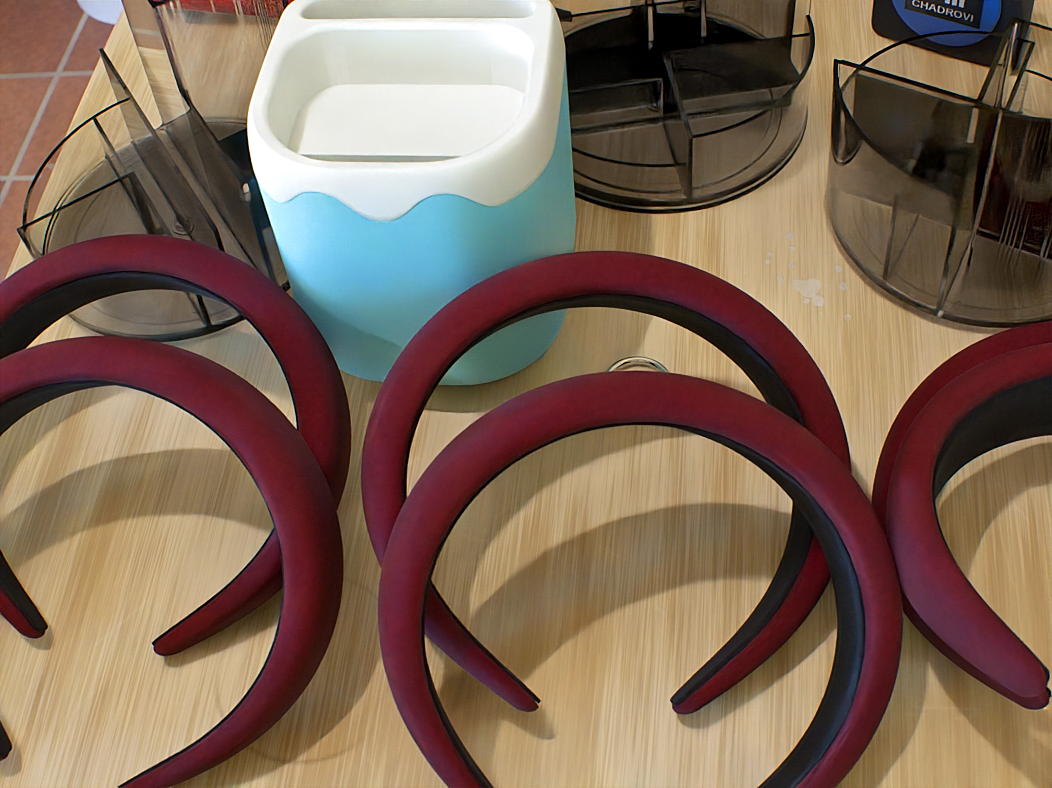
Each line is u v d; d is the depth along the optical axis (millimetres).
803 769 439
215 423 465
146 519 544
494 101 517
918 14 647
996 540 506
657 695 483
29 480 560
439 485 427
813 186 617
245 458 463
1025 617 486
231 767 480
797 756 451
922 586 421
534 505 533
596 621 502
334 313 522
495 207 475
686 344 571
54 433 573
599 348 574
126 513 547
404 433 462
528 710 460
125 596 524
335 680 497
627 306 501
